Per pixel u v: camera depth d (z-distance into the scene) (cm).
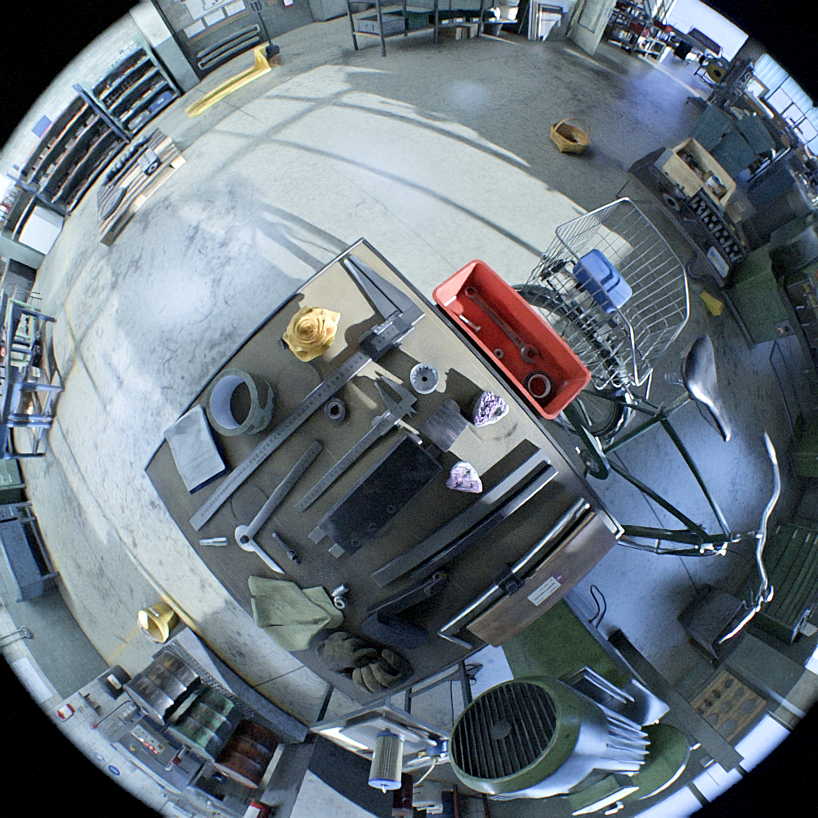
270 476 47.0
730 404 147.7
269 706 126.0
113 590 136.8
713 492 143.7
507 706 38.7
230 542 46.2
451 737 33.9
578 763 18.3
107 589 136.5
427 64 169.8
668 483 144.6
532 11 125.7
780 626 62.4
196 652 121.7
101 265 157.0
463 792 120.1
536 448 47.3
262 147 161.3
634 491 144.6
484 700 42.1
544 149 159.9
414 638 41.7
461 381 48.0
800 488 141.3
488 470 47.1
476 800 108.0
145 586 138.7
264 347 48.5
